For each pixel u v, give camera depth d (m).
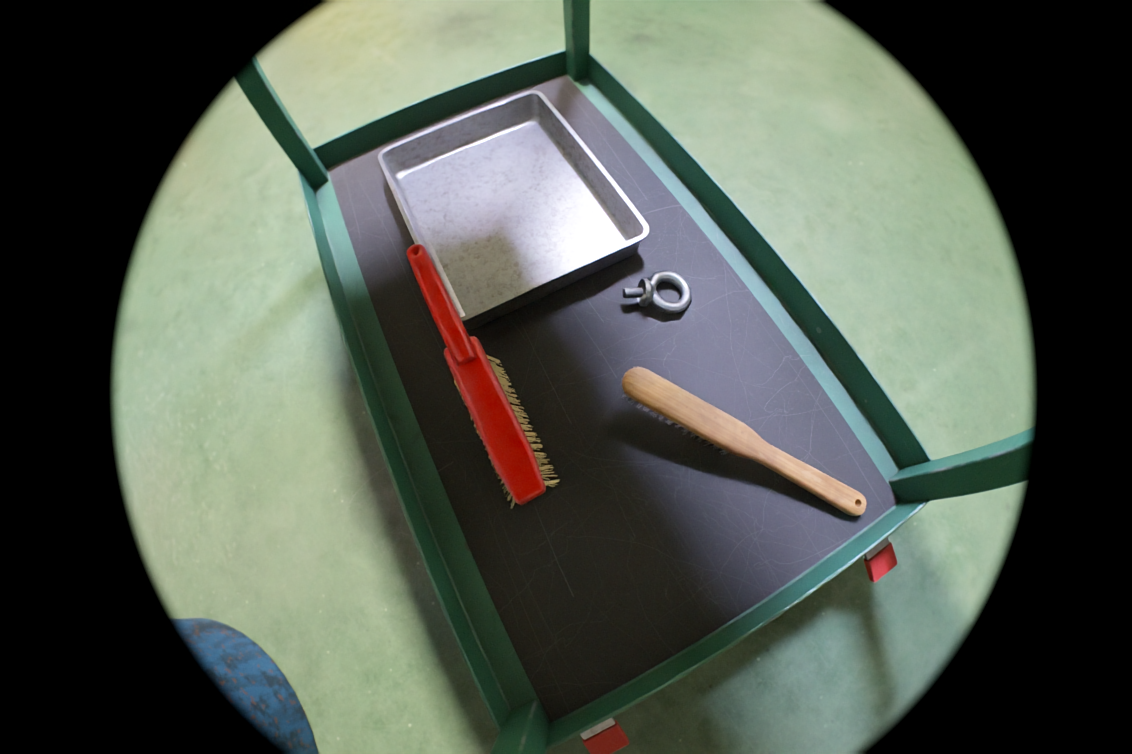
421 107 0.535
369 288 0.469
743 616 0.342
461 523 0.379
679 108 0.743
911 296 0.594
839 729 0.407
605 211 0.492
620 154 0.527
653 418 0.407
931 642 0.431
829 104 0.750
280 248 0.664
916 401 0.538
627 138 0.538
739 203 0.659
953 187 0.676
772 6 0.901
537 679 0.333
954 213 0.653
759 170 0.685
